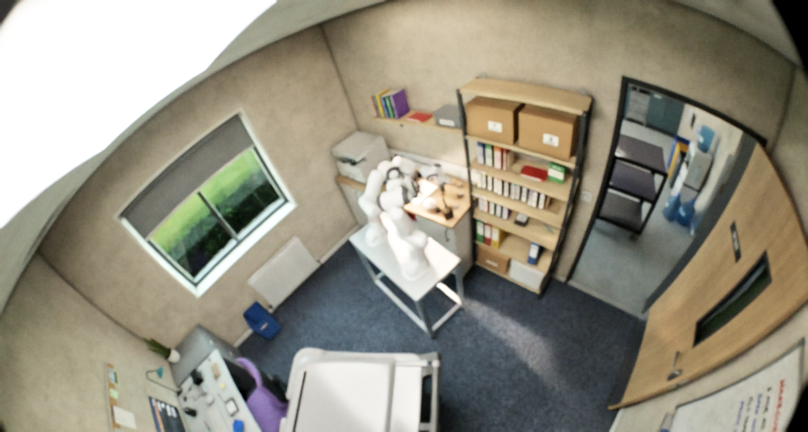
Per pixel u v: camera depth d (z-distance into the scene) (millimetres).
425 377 1301
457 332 2398
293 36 2051
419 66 1910
